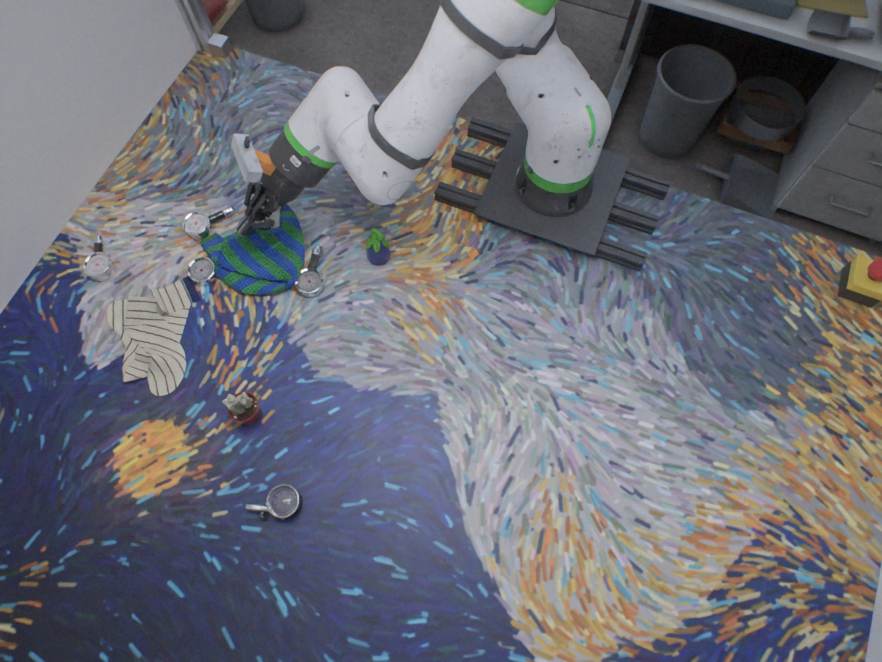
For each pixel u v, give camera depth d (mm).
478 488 1050
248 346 1158
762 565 992
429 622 972
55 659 958
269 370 1139
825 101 2062
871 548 998
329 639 965
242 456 1079
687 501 1034
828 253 1210
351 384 1126
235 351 1155
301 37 2634
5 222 1132
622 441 1076
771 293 1179
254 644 963
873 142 1808
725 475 1049
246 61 1434
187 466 1074
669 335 1150
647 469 1056
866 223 2091
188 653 960
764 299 1174
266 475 1065
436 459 1070
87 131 1235
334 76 951
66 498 1056
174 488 1059
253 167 981
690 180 2312
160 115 1378
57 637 971
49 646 966
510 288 1194
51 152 1172
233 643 964
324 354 1149
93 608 987
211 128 1360
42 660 958
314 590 993
